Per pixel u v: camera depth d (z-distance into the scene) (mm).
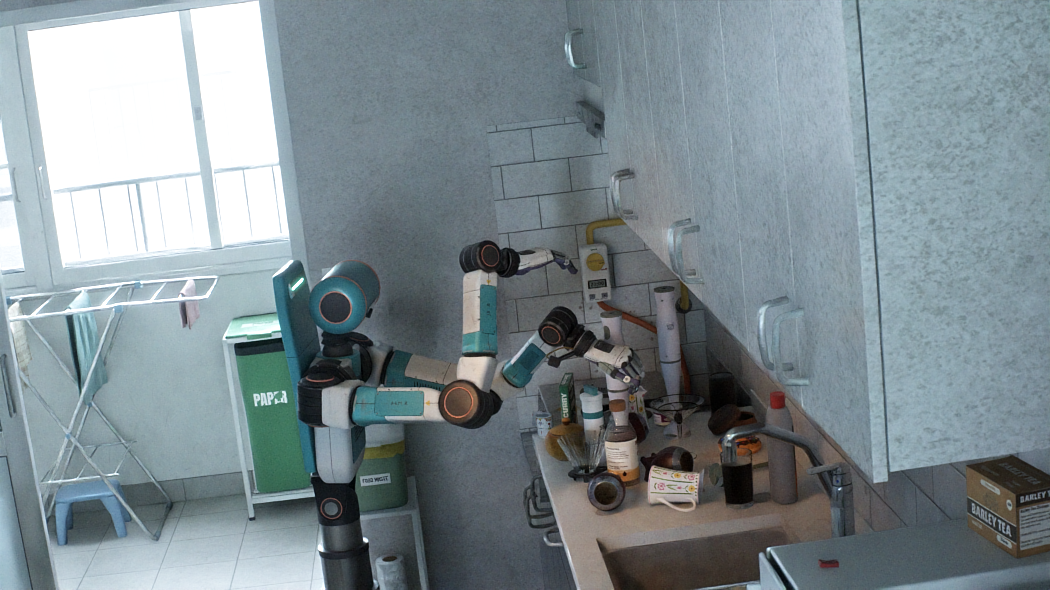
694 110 2705
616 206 3658
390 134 4582
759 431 2992
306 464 3638
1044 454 2107
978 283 1788
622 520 3406
